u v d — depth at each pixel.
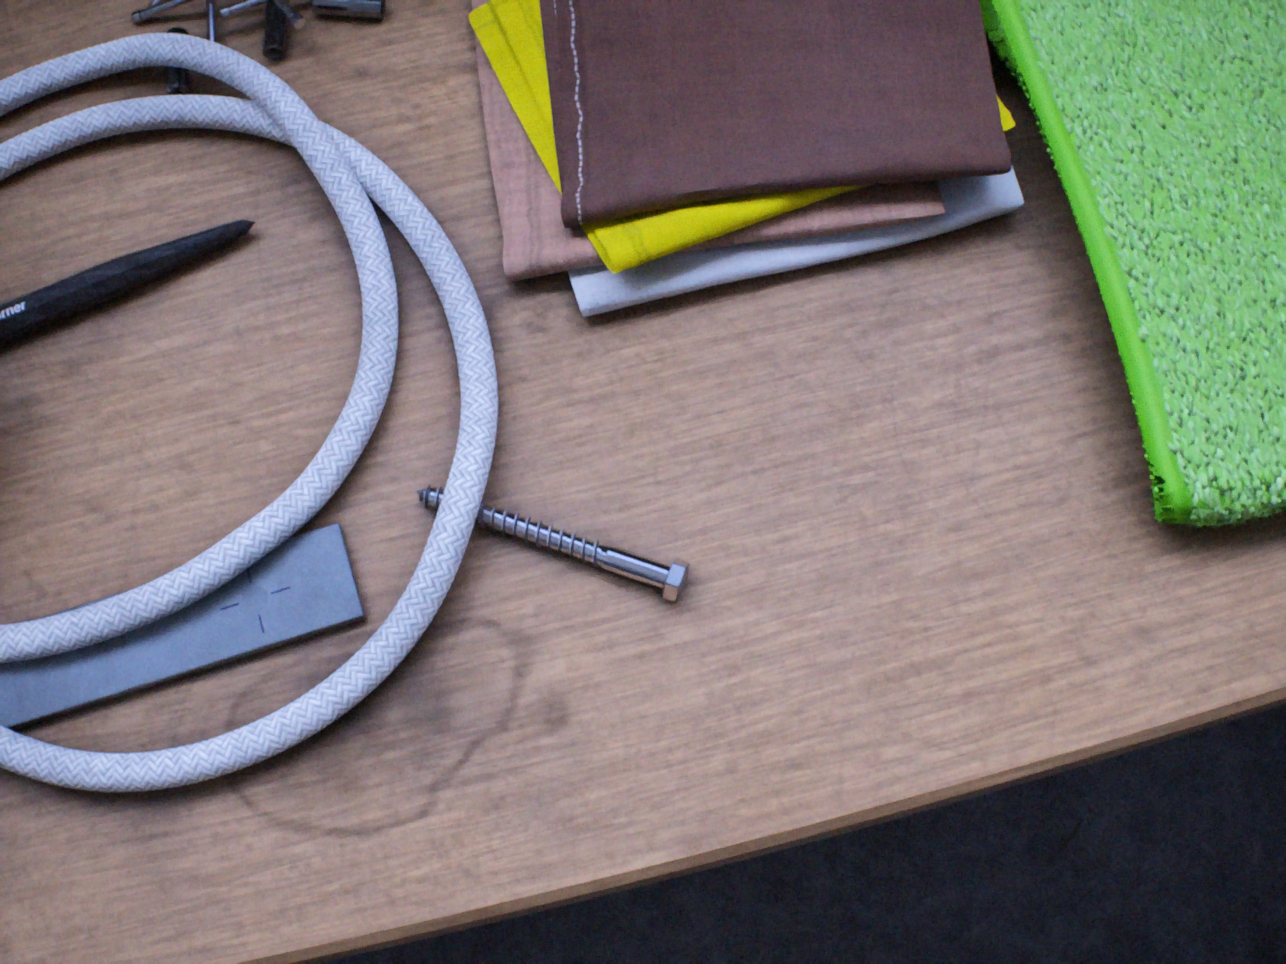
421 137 0.477
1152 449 0.414
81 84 0.487
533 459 0.441
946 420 0.443
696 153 0.450
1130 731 0.412
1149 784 1.289
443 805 0.409
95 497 0.440
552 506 0.436
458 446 0.428
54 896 0.402
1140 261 0.432
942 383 0.447
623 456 0.441
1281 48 0.457
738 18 0.468
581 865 0.404
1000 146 0.438
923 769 0.410
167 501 0.439
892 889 1.266
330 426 0.445
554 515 0.436
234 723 0.417
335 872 0.404
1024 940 1.249
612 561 0.422
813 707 0.416
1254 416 0.417
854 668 0.420
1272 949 1.240
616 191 0.442
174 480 0.441
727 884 1.270
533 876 0.403
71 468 0.443
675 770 0.412
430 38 0.489
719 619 0.425
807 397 0.446
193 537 0.435
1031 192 0.467
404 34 0.490
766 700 0.417
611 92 0.462
